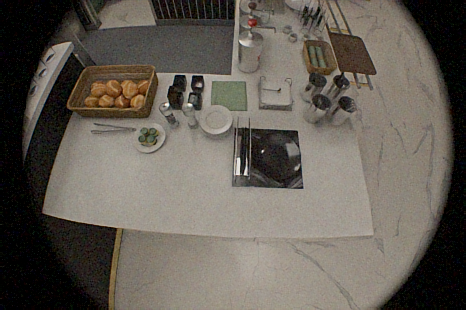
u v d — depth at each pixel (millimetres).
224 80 1096
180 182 854
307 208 828
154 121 974
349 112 878
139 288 1381
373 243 1573
